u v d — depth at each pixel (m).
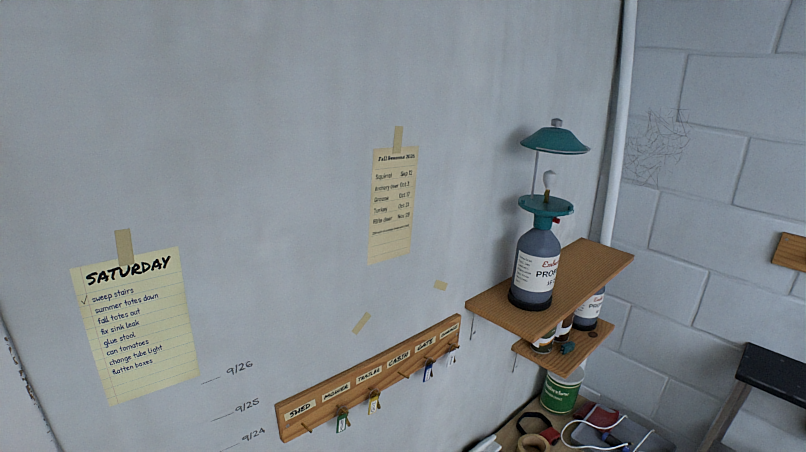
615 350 1.399
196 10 0.428
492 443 1.240
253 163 0.532
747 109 0.961
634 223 1.266
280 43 0.508
